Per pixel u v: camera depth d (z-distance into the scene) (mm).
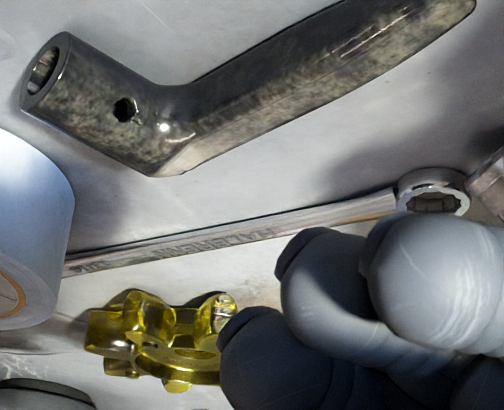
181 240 338
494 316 68
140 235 348
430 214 71
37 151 289
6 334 485
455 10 192
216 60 241
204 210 325
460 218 71
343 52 203
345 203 304
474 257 66
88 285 403
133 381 555
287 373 91
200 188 309
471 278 66
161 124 237
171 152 240
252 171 296
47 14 225
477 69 236
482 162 281
